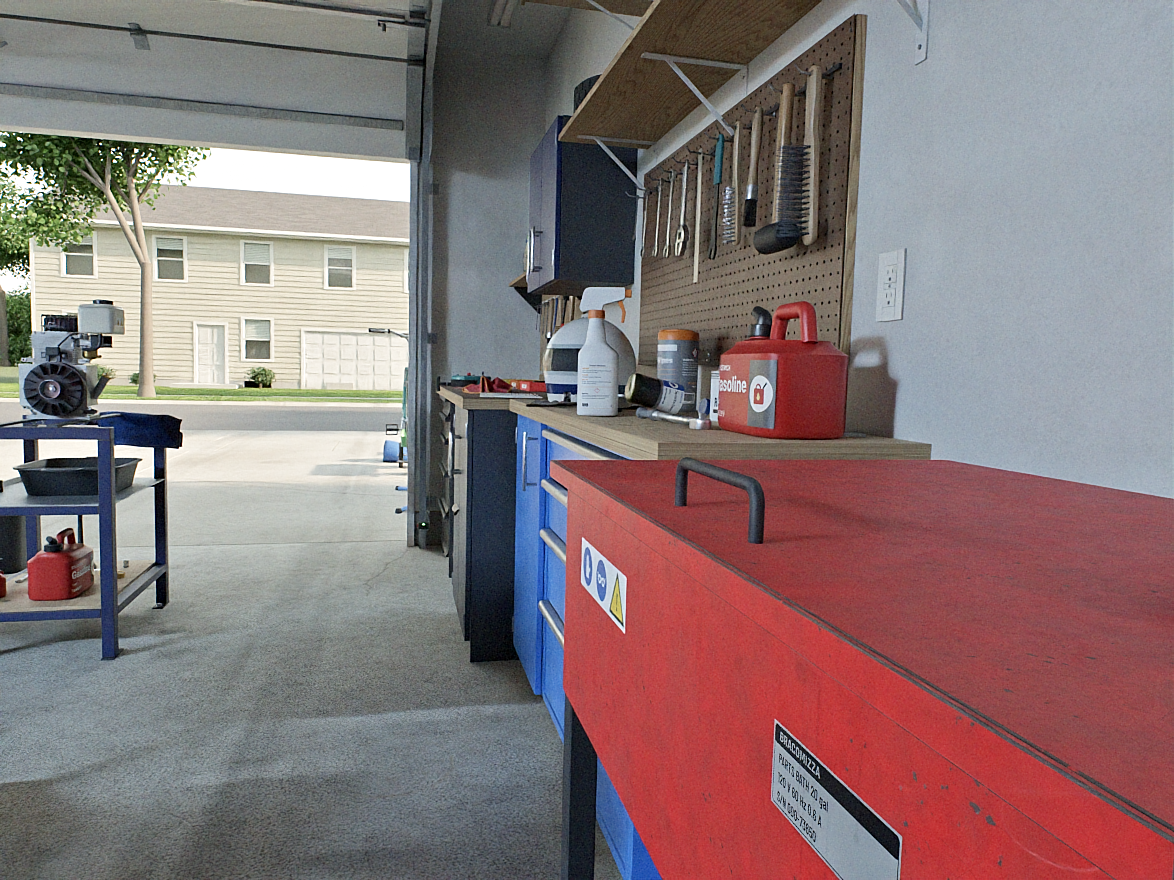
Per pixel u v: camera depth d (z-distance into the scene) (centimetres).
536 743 214.5
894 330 131.9
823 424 123.1
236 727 219.4
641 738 65.2
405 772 197.5
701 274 208.6
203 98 383.5
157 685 246.3
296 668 262.9
